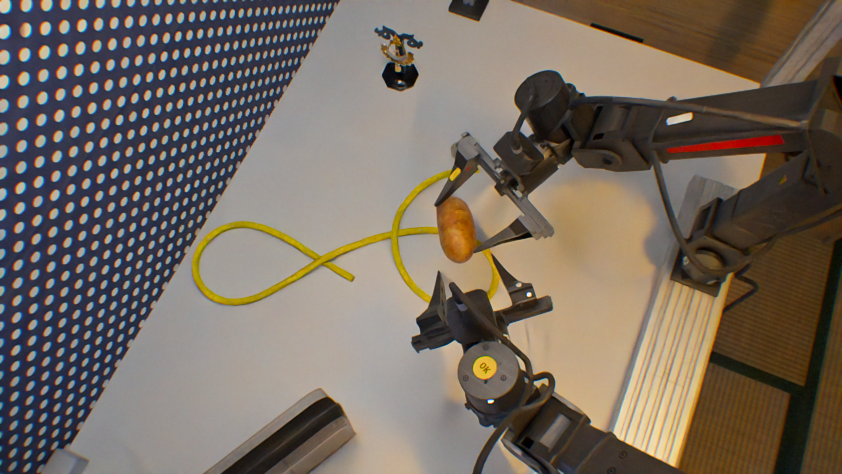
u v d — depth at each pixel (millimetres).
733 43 1440
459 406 939
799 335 1862
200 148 956
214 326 990
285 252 1032
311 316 993
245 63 984
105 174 778
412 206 1058
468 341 705
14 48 593
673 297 962
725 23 1398
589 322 982
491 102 1128
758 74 1485
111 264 858
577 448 630
